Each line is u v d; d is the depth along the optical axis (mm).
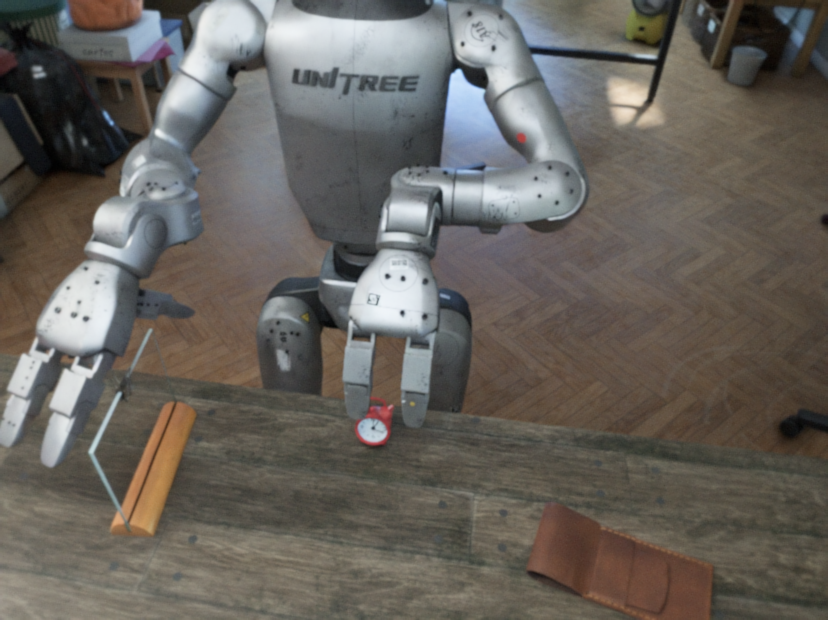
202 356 1847
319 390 1055
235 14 691
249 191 2507
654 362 1887
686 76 3536
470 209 664
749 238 2381
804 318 2054
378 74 687
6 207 2340
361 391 634
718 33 3591
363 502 666
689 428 1708
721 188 2644
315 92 703
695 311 2062
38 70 2369
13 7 2580
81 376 533
